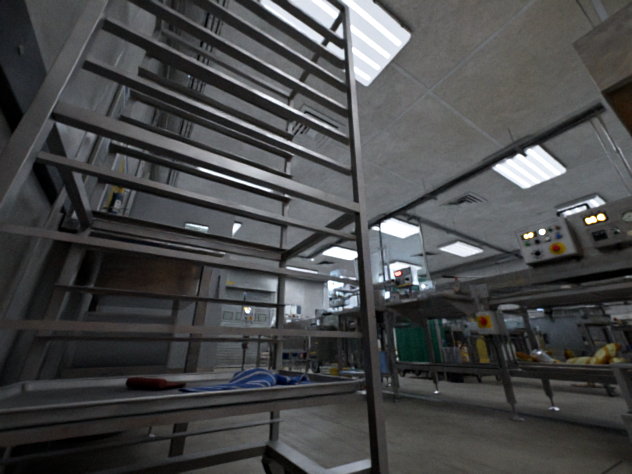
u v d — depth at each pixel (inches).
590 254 71.31
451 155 150.43
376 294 117.10
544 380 93.47
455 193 186.77
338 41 42.18
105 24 22.54
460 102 118.48
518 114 124.74
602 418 80.47
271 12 34.16
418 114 124.30
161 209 108.49
